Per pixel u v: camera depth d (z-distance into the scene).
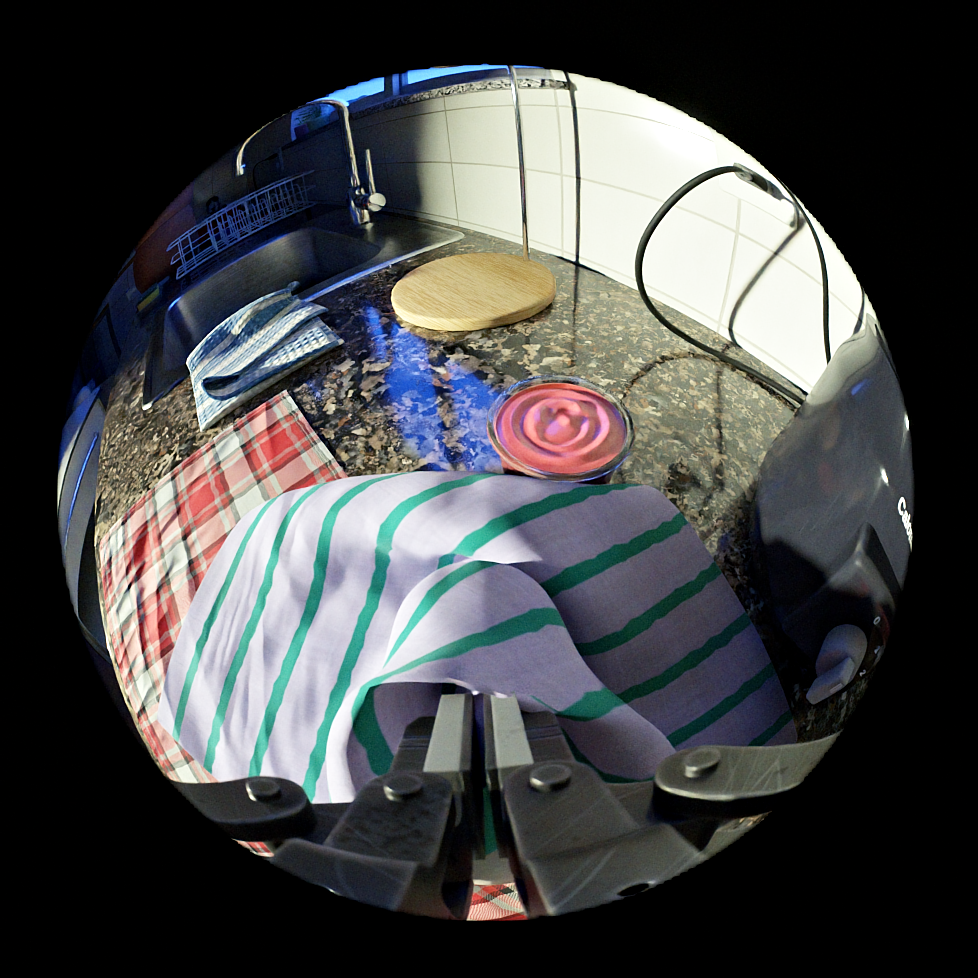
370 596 0.201
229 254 0.682
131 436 0.315
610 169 0.292
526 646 0.100
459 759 0.053
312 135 0.568
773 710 0.145
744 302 0.283
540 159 0.341
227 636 0.190
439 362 0.314
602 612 0.156
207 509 0.245
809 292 0.216
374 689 0.085
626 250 0.353
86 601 0.493
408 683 0.096
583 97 0.226
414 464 0.254
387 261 0.450
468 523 0.167
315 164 0.712
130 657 0.176
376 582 0.203
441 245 0.476
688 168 0.227
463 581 0.132
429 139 0.426
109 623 0.189
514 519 0.167
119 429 0.330
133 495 0.263
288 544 0.203
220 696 0.168
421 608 0.127
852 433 0.109
